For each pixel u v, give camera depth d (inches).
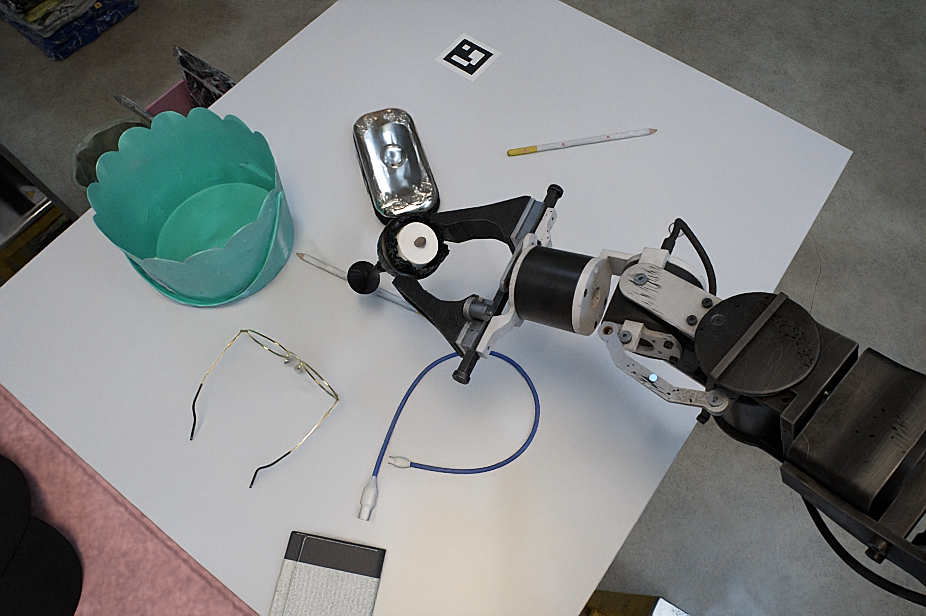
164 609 21.35
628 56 32.69
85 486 23.17
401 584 21.81
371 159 28.19
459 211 19.47
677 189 29.00
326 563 21.59
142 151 25.47
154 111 57.80
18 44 71.95
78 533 22.43
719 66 69.56
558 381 25.01
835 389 11.63
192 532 22.56
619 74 32.13
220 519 22.76
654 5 73.88
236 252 23.28
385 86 31.82
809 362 11.83
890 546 10.65
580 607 21.46
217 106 31.33
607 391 24.82
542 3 34.47
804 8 73.85
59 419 24.38
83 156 51.94
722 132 30.47
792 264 58.55
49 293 26.80
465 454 23.78
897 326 55.74
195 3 74.49
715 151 29.97
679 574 46.99
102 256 27.59
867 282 57.70
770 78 68.80
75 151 51.32
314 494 23.15
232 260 23.52
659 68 32.32
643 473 23.43
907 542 10.35
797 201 28.71
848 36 71.82
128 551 22.17
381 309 26.41
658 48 70.75
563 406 24.57
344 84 31.90
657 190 28.98
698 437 51.53
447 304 17.64
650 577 46.93
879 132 65.52
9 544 19.83
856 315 56.24
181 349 25.66
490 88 31.72
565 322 16.30
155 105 57.51
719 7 73.79
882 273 58.11
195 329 26.04
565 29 33.57
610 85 31.80
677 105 31.22
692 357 16.03
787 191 28.96
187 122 25.47
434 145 30.15
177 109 59.86
